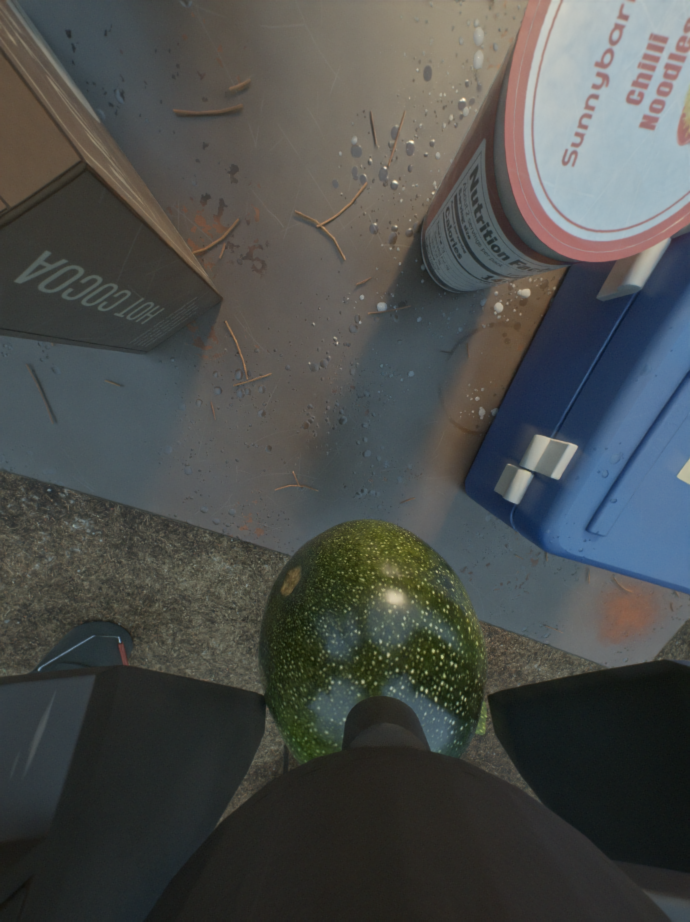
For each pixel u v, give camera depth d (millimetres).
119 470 223
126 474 224
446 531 274
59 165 77
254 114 179
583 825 74
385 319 216
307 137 185
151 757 66
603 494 172
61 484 221
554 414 192
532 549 291
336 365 221
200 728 79
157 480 228
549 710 80
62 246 93
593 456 166
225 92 176
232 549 1323
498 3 182
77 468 219
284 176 188
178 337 204
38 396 204
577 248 119
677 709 54
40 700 55
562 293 217
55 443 213
